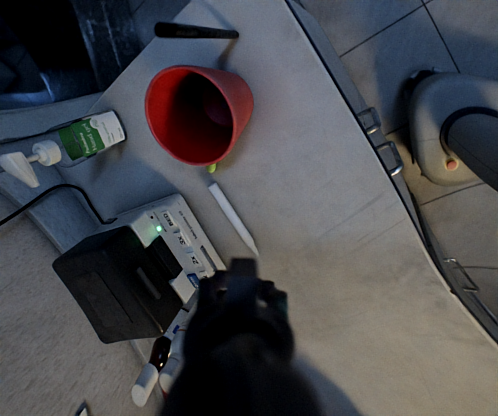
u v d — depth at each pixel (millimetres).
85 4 1114
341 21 1061
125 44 1324
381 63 1063
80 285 382
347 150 316
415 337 374
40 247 474
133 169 450
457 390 377
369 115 867
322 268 387
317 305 417
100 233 410
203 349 104
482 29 916
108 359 490
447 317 346
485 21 908
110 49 1231
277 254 407
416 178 1165
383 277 358
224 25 315
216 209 417
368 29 1037
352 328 411
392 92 1085
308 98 311
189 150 296
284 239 392
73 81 1196
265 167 362
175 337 424
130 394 503
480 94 765
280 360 105
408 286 350
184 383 70
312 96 309
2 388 429
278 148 346
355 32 1057
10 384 432
